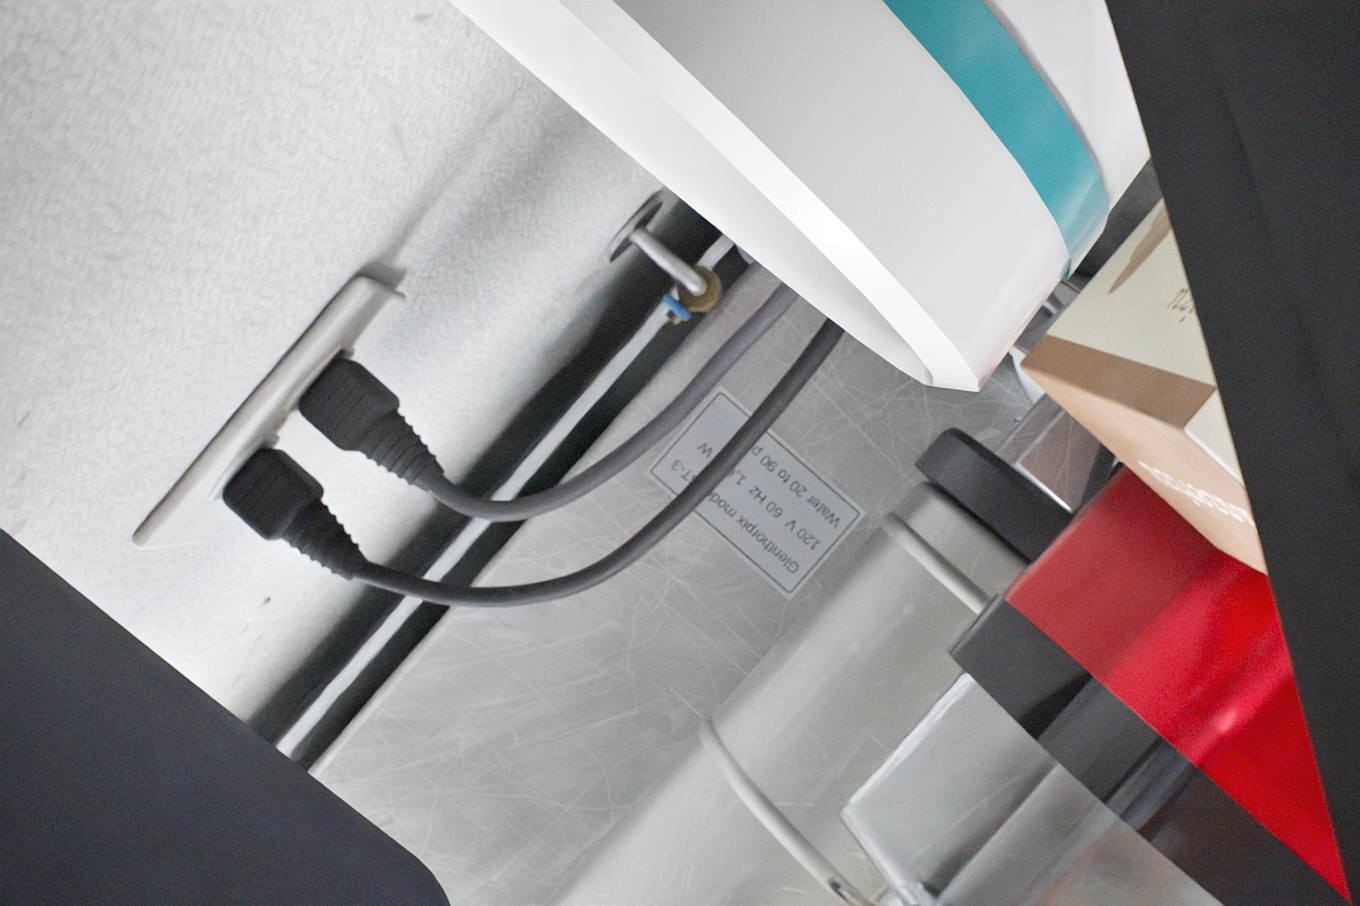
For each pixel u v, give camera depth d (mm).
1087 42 93
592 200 987
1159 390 476
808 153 87
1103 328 548
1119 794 609
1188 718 609
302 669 1322
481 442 1253
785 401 711
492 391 1151
